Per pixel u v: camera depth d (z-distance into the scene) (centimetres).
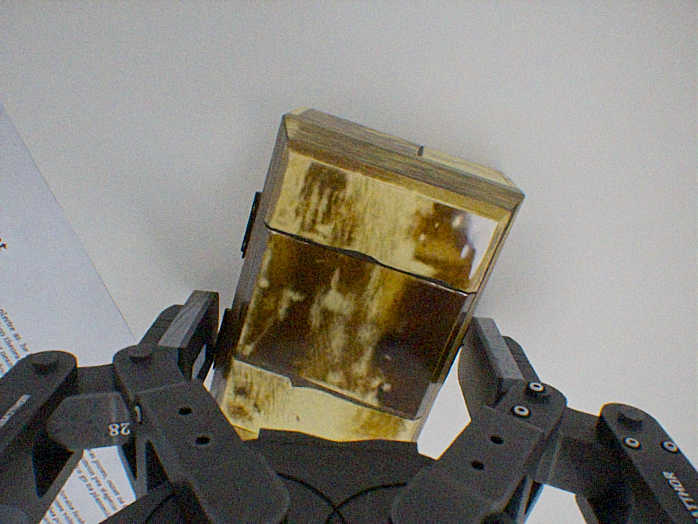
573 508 20.9
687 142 16.3
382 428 15.7
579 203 17.1
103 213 18.7
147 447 10.7
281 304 14.7
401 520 8.0
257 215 15.0
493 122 16.6
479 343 15.5
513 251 17.8
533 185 17.1
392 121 16.8
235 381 15.6
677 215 17.0
